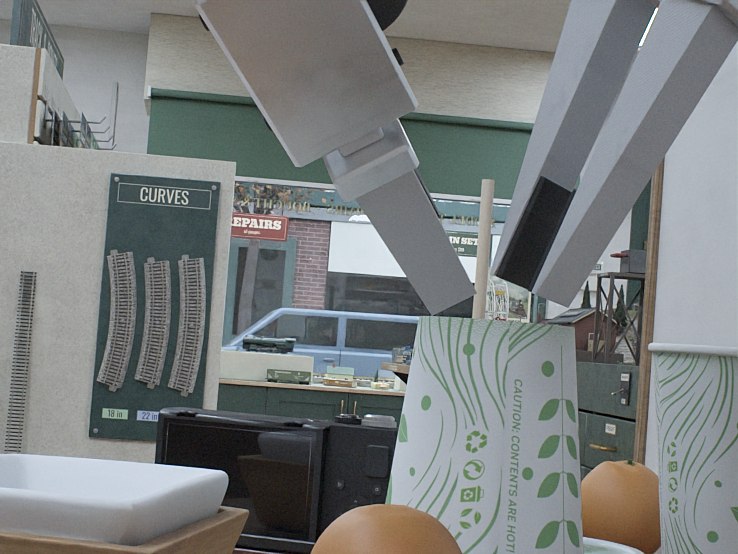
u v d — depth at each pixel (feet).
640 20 1.437
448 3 24.661
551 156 1.409
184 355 8.778
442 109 27.608
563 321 14.166
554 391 1.586
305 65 1.502
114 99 28.852
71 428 8.744
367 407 27.343
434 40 27.653
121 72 28.969
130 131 28.940
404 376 20.224
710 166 4.246
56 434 8.733
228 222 8.905
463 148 27.564
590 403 12.797
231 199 8.913
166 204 8.833
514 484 1.551
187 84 27.076
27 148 8.786
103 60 28.939
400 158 1.594
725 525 2.063
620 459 11.816
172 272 8.821
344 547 1.384
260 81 1.500
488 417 1.560
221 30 1.444
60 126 9.368
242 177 27.030
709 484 2.070
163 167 8.874
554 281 1.389
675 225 4.515
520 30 26.285
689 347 2.078
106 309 8.766
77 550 1.385
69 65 28.858
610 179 1.365
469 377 1.572
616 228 1.414
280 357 27.613
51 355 8.749
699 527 2.080
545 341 1.586
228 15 1.434
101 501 1.400
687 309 4.344
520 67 27.817
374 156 1.595
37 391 8.731
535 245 1.432
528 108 27.800
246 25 1.448
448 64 27.659
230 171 8.920
